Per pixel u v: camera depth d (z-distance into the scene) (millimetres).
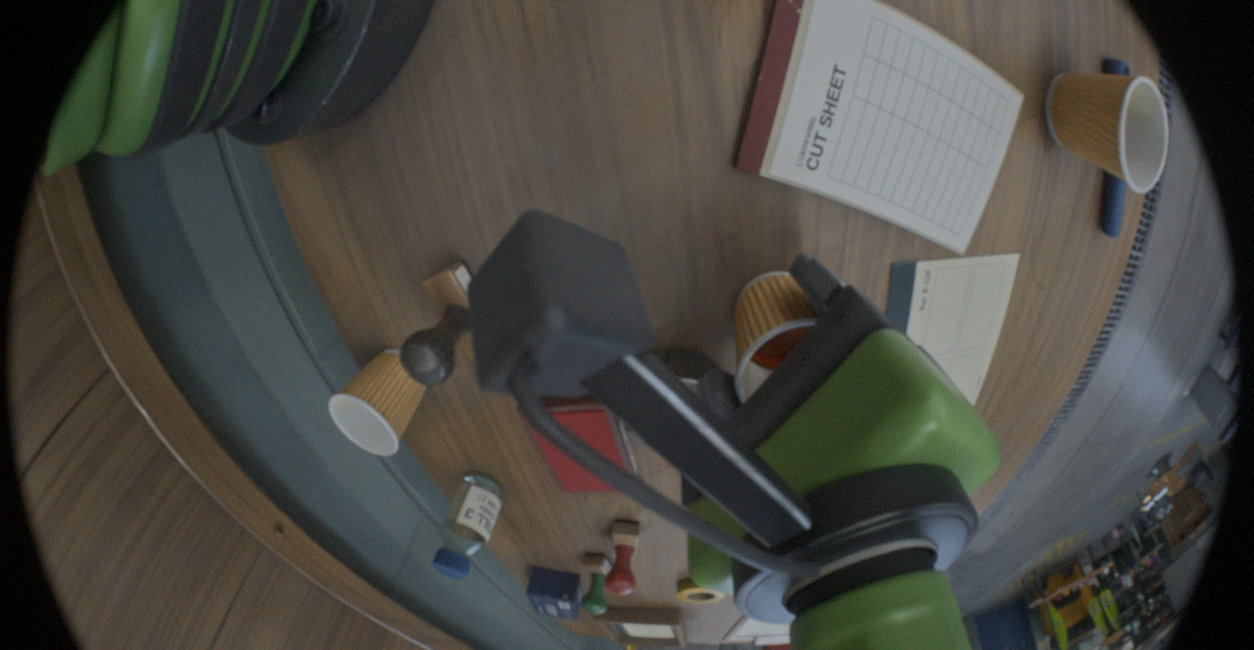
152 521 95
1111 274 137
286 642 163
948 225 156
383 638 263
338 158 181
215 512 142
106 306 76
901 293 192
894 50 112
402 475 367
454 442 335
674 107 156
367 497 311
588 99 158
